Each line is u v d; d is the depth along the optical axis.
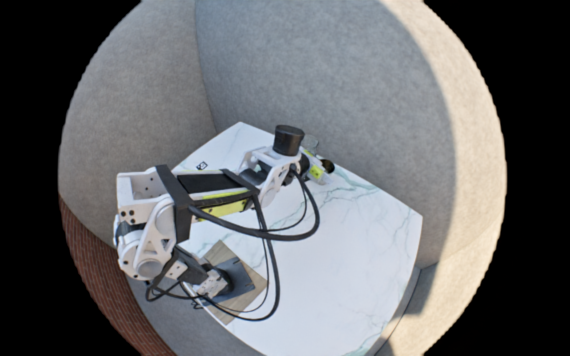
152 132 1.099
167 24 0.465
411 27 0.155
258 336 0.277
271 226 0.548
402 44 0.264
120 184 0.089
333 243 0.497
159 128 1.154
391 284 0.355
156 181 0.147
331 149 0.931
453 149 0.344
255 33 0.628
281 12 0.443
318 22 0.417
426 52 0.198
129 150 0.920
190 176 0.187
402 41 0.252
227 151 0.819
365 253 0.458
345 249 0.478
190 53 0.944
